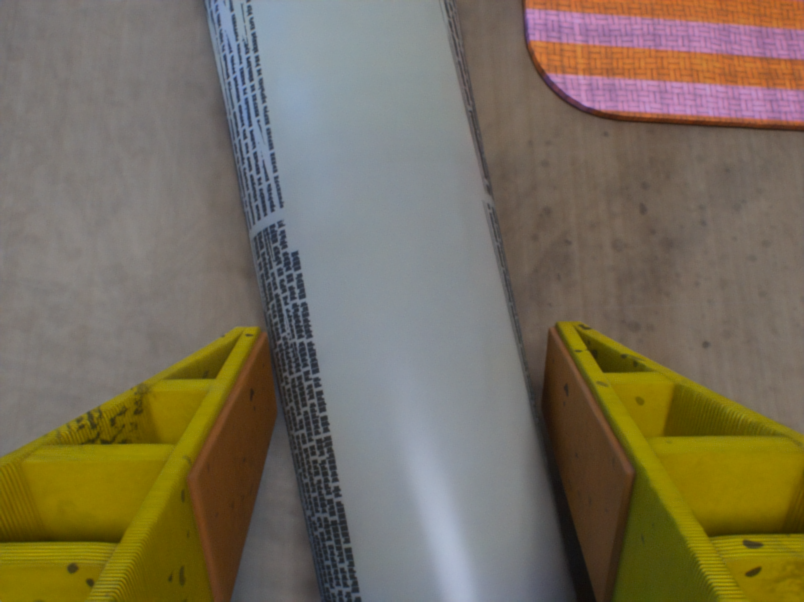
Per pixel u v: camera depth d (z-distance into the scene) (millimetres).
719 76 147
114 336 118
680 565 55
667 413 83
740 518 71
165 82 132
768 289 138
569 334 95
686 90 145
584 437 81
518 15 147
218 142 130
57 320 118
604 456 73
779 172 146
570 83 141
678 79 145
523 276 132
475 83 141
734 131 147
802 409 132
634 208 139
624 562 69
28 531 71
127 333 119
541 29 144
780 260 140
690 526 56
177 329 120
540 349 128
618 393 82
